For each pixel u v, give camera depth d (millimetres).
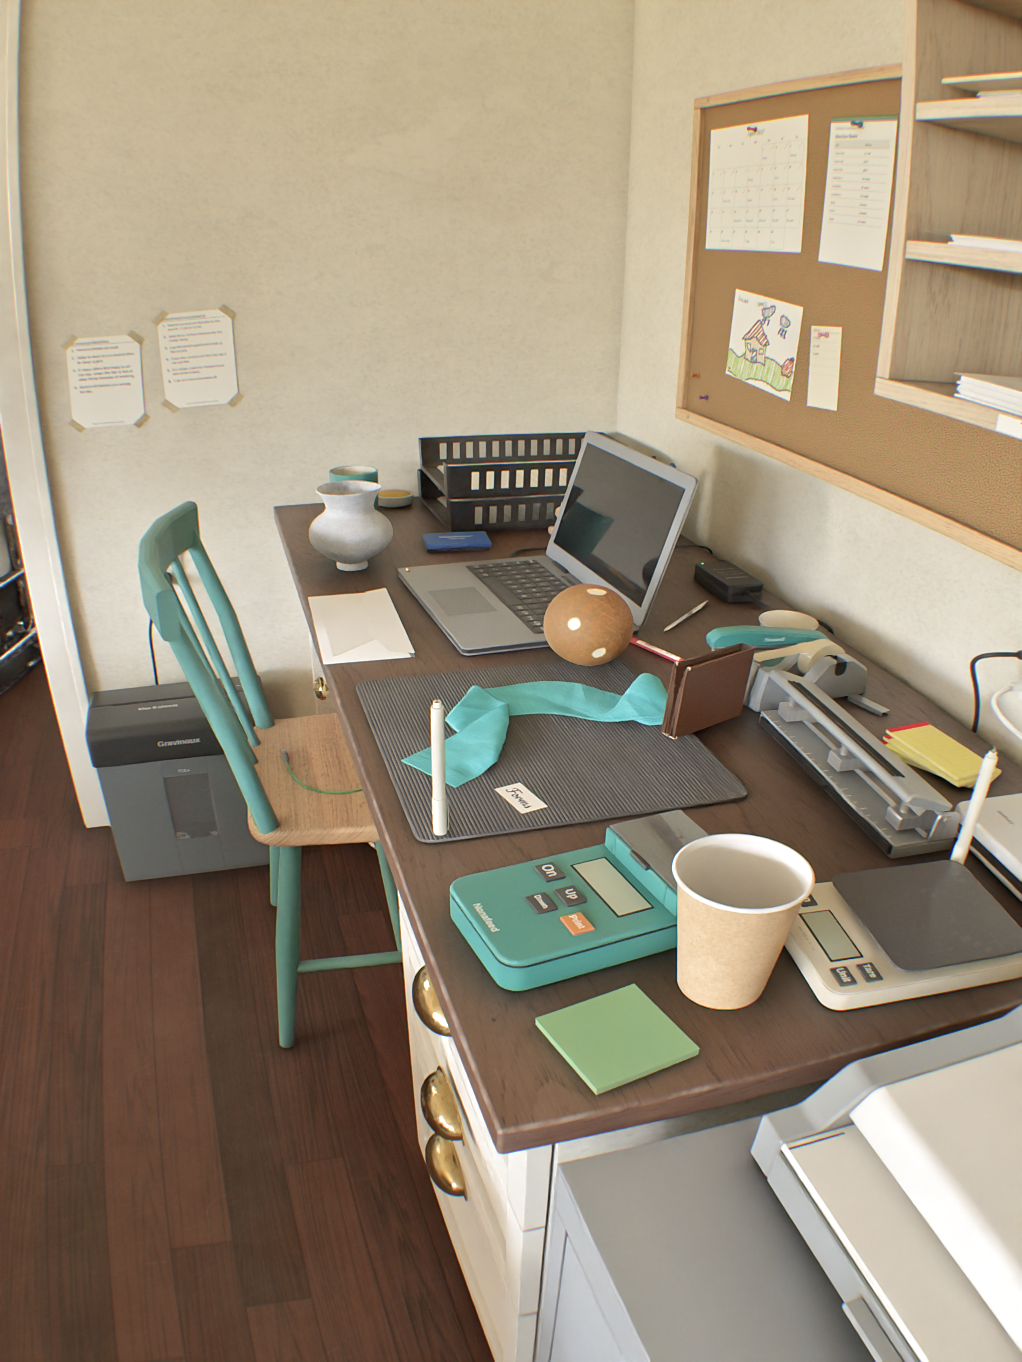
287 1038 1523
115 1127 1360
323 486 1454
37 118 1343
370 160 1549
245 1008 1611
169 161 1455
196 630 1930
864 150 1039
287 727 1616
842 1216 490
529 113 1568
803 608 1411
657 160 1562
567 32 1494
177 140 1438
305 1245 1200
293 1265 1169
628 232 1730
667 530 1233
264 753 1538
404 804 907
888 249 1055
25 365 1555
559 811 903
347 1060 1517
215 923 1809
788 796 940
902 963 680
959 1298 435
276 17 1358
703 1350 460
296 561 1530
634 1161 583
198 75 1382
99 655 1897
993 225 634
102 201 1459
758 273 1332
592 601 1125
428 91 1503
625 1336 490
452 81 1502
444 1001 693
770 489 1442
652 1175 572
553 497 1677
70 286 1523
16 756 2338
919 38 541
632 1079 620
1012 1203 455
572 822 889
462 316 1749
